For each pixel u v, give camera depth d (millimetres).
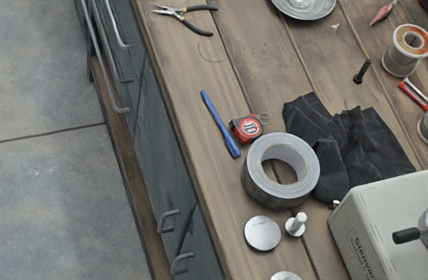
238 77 1278
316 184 1191
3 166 2062
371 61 1267
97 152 2139
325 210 1169
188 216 1304
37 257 1943
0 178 2041
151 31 1294
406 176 1077
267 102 1259
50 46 2305
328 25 1378
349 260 1098
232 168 1178
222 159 1184
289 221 1129
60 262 1947
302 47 1338
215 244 1138
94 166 2114
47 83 2232
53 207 2025
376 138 1260
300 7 1385
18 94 2193
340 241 1115
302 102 1252
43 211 2014
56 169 2087
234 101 1248
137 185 1952
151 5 1325
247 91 1262
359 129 1236
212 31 1320
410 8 1442
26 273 1915
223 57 1293
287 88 1283
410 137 1276
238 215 1136
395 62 1316
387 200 1047
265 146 1150
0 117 2142
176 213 1363
